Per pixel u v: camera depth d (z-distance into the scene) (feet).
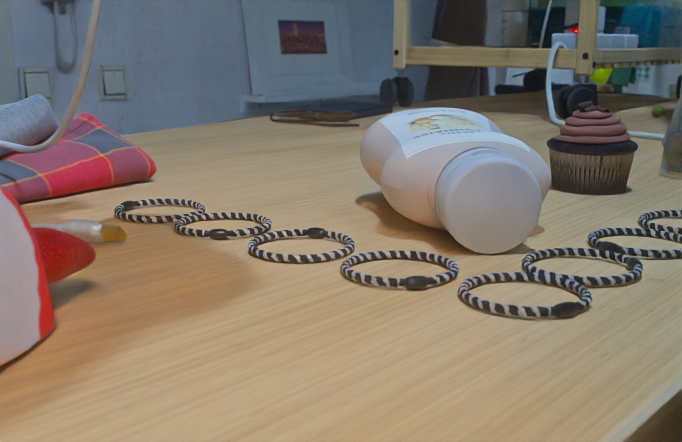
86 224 1.427
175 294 1.183
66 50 6.316
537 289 1.219
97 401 0.835
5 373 0.902
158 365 0.927
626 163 1.952
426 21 9.783
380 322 1.073
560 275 1.241
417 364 0.935
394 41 4.319
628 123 3.653
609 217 1.716
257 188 2.019
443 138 1.516
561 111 3.782
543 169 1.518
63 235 1.092
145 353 0.962
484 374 0.909
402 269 1.319
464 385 0.879
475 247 1.398
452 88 9.654
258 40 7.571
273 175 2.211
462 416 0.807
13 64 5.973
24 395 0.848
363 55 8.997
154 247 1.447
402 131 1.678
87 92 6.506
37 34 6.119
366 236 1.537
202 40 7.294
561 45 3.775
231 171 2.272
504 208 1.385
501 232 1.397
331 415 0.807
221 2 7.393
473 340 1.011
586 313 1.113
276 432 0.772
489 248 1.402
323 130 3.295
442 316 1.097
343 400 0.841
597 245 1.445
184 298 1.166
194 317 1.087
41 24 6.132
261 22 7.609
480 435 0.769
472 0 9.528
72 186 1.892
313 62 8.162
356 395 0.853
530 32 4.757
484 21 9.575
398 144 1.614
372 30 9.050
